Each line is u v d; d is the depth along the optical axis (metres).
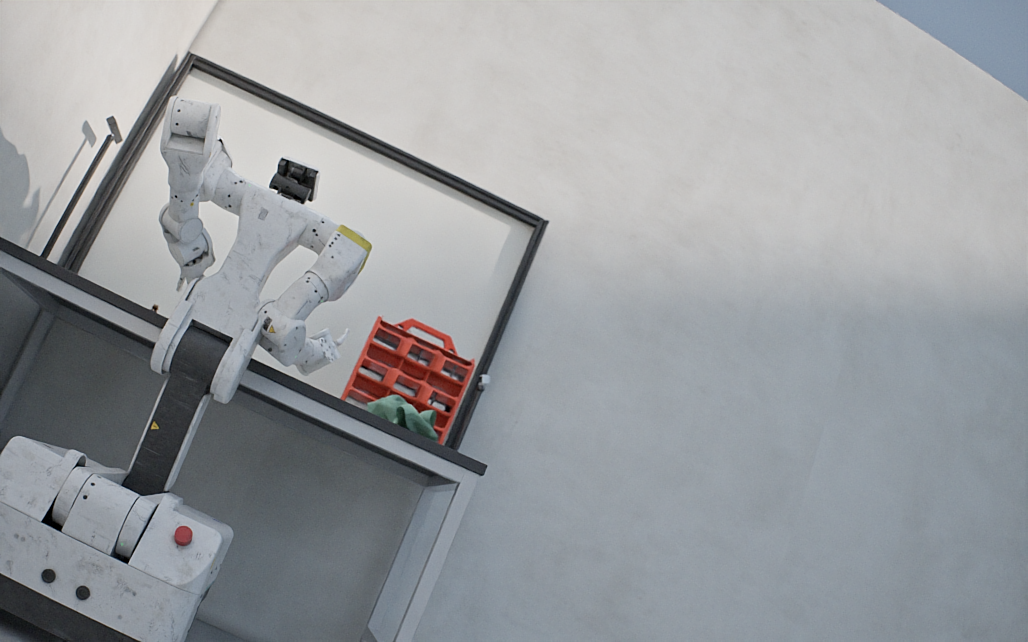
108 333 2.956
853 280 3.785
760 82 3.886
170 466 2.165
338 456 3.163
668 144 3.710
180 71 3.209
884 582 3.535
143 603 1.712
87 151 2.829
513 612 3.185
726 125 3.796
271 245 2.300
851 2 4.122
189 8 3.137
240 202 2.324
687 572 3.357
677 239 3.628
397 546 3.144
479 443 3.284
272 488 3.090
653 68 3.772
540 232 3.419
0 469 1.720
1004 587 3.667
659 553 3.348
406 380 2.963
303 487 3.114
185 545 1.791
